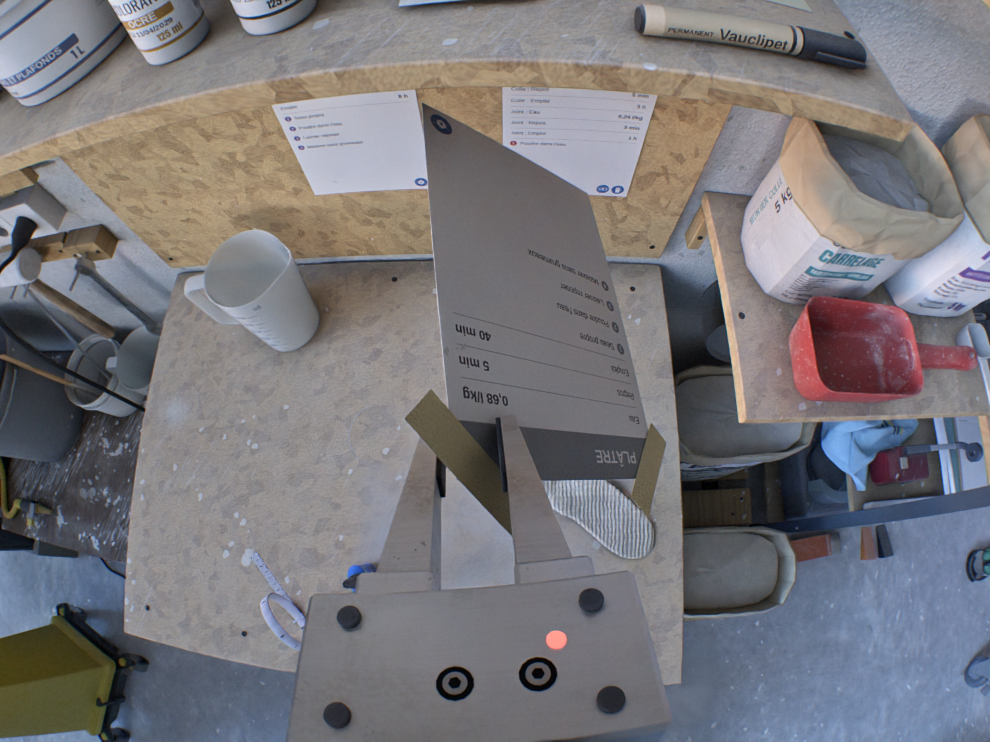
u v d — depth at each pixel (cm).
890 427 87.9
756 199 49.5
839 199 33.8
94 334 96.4
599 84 21.5
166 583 59.9
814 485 110.9
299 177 54.3
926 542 127.7
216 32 23.0
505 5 22.0
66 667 98.9
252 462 65.4
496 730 8.7
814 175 35.5
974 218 33.9
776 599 93.0
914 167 38.0
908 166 38.7
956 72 30.4
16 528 95.7
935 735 103.4
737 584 96.9
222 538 62.1
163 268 75.0
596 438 25.6
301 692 9.5
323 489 64.0
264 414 67.6
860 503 86.7
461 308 22.3
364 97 43.2
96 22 21.1
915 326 49.5
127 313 91.6
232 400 68.4
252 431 66.8
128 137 44.2
